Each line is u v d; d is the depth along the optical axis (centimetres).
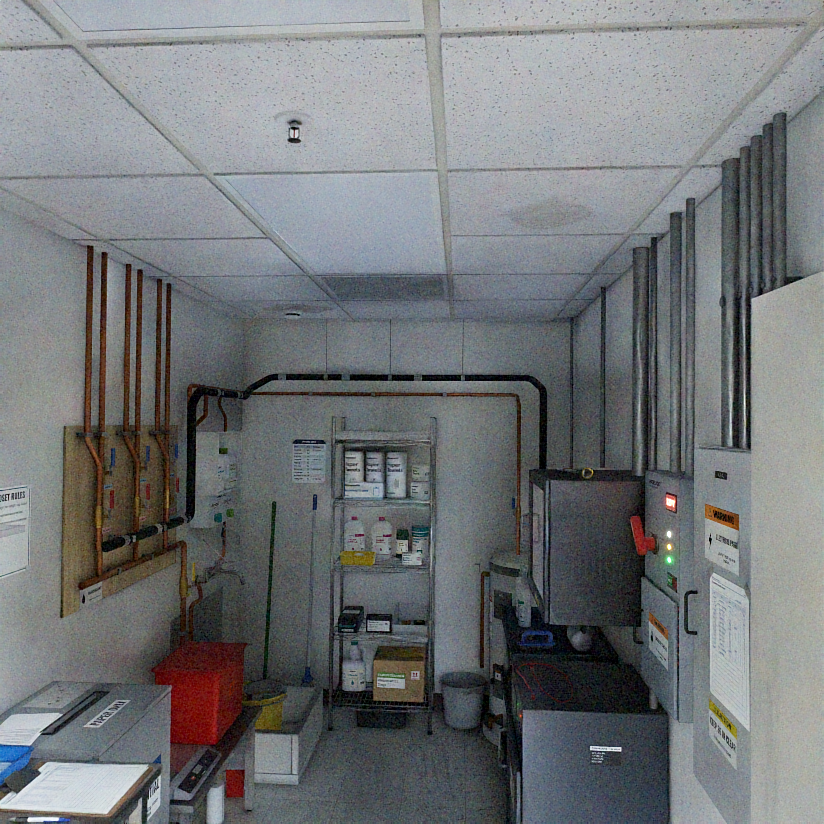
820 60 119.1
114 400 278.3
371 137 153.3
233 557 426.7
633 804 221.9
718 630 153.8
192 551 360.9
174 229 228.2
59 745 188.9
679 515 180.2
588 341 372.0
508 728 262.0
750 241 155.9
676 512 182.1
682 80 126.5
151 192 191.3
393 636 396.6
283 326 440.9
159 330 307.6
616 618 220.4
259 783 339.7
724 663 150.2
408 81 128.0
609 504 221.1
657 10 105.3
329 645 399.6
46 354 232.3
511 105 137.1
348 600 435.0
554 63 120.9
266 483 440.0
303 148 159.8
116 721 204.3
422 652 416.7
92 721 204.1
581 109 138.5
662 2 103.3
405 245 247.4
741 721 141.0
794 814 105.2
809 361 102.0
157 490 315.4
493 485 429.8
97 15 108.4
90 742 190.8
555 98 133.9
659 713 223.1
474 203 198.4
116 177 180.3
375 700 402.5
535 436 428.5
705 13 105.9
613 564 220.7
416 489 406.0
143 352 303.4
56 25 112.0
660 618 192.4
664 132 149.1
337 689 424.3
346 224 221.8
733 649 145.4
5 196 195.9
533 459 428.3
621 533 220.7
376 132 150.6
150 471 308.1
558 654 282.0
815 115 134.7
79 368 252.5
